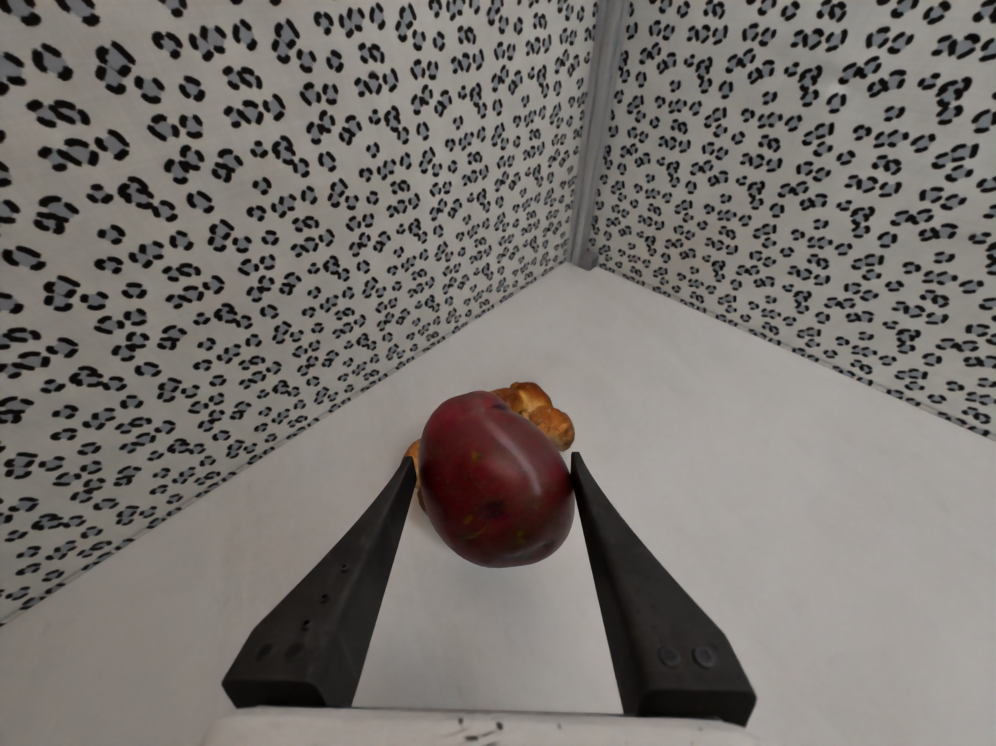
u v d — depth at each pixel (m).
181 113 0.272
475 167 0.481
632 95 0.533
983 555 0.369
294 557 0.402
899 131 0.375
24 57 0.216
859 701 0.304
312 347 0.453
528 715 0.075
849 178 0.419
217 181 0.306
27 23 0.211
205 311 0.351
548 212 0.638
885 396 0.501
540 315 0.653
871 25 0.353
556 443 0.431
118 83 0.244
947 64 0.335
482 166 0.488
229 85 0.281
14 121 0.225
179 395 0.375
